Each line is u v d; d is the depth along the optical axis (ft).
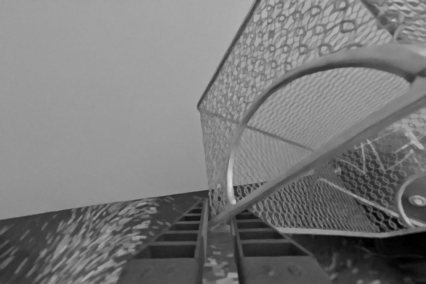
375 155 0.861
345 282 1.097
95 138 1.280
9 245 1.351
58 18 0.902
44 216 1.550
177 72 1.129
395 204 0.767
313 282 0.201
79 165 1.381
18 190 1.414
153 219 1.494
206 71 1.155
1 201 1.444
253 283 0.203
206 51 1.090
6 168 1.296
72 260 1.236
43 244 1.342
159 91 1.175
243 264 0.230
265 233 0.298
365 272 1.142
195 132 1.393
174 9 0.952
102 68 1.047
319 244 1.287
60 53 0.978
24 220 1.526
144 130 1.311
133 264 0.239
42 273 1.181
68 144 1.271
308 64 0.256
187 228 0.336
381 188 0.848
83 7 0.893
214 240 1.328
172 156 1.482
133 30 0.972
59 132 1.213
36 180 1.391
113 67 1.053
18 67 0.986
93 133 1.257
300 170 0.225
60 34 0.935
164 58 1.072
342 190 0.886
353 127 0.180
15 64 0.977
